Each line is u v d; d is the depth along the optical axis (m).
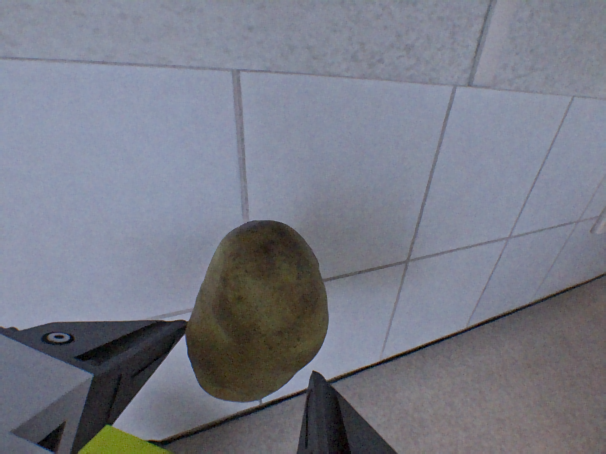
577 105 0.239
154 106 0.124
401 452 0.240
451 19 0.166
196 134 0.136
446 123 0.192
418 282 0.274
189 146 0.137
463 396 0.287
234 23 0.127
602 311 0.413
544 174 0.269
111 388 0.081
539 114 0.225
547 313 0.406
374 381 0.300
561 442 0.249
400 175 0.199
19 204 0.121
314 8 0.137
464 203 0.242
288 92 0.143
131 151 0.129
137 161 0.132
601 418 0.269
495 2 0.167
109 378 0.077
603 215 0.365
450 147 0.204
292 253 0.079
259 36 0.134
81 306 0.155
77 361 0.073
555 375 0.312
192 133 0.135
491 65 0.187
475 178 0.232
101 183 0.130
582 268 0.443
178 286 0.173
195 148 0.139
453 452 0.240
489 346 0.348
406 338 0.320
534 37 0.197
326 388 0.116
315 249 0.201
